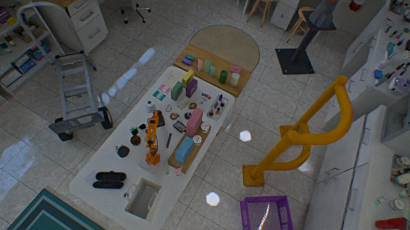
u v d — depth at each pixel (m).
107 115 2.397
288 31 3.602
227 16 3.635
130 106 2.723
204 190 2.348
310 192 2.440
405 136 1.630
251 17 3.677
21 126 2.485
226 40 3.377
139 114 1.848
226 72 2.004
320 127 2.831
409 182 1.593
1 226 2.040
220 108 1.942
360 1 3.059
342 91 1.777
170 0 3.688
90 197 1.528
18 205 2.130
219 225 2.208
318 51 3.455
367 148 1.854
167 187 1.603
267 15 3.621
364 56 2.876
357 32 3.536
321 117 2.901
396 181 1.657
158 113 1.764
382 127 1.875
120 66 2.983
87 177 1.583
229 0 3.827
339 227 1.654
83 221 2.113
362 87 2.180
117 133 1.756
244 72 2.168
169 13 3.543
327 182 2.180
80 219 2.119
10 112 2.548
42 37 2.628
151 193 1.575
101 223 2.124
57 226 2.076
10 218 2.075
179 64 2.141
